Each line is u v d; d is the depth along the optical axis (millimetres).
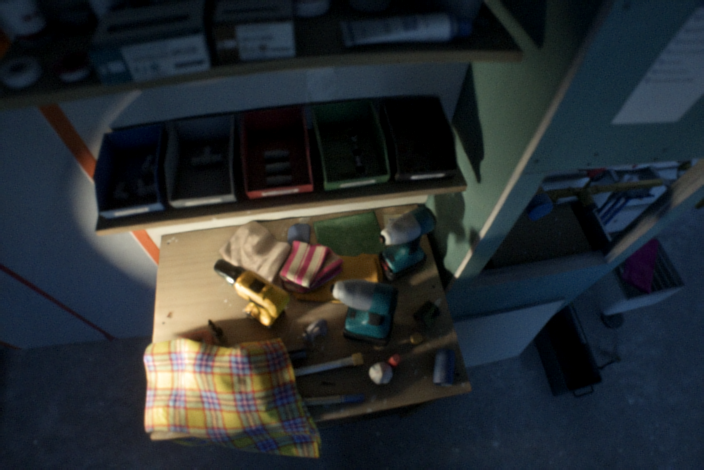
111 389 1559
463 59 506
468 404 1600
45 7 509
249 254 1017
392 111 814
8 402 1496
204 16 448
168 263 1018
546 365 1659
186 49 422
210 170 761
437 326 958
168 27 419
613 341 1757
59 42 489
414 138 828
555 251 1202
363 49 484
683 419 1562
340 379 883
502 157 680
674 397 1613
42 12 472
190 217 707
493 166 718
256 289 795
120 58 409
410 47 492
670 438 1519
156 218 703
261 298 789
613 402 1601
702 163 798
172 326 928
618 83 479
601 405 1595
